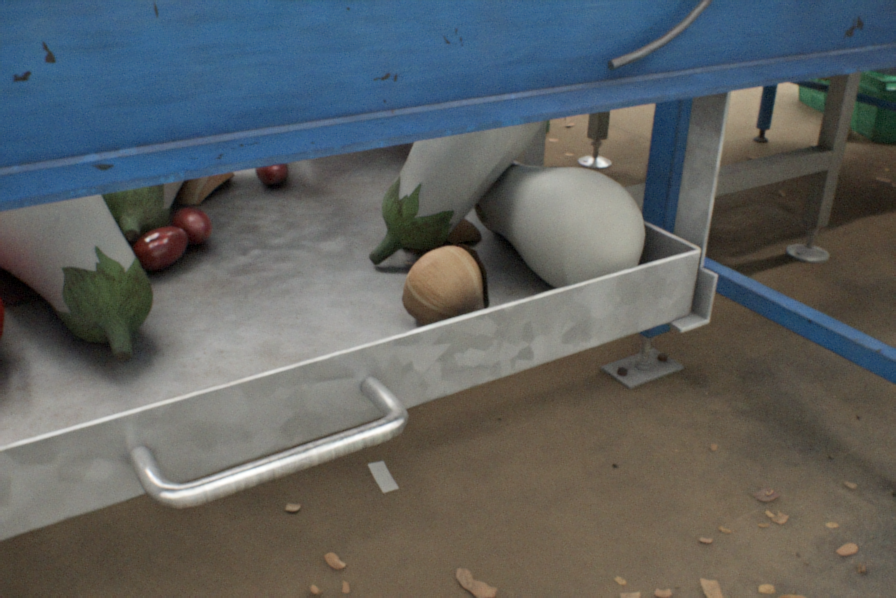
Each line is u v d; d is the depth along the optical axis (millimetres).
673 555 1067
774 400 1377
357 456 1228
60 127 325
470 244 630
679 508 1145
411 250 618
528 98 431
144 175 321
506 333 464
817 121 2856
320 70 372
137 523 1096
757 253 1886
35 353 484
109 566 1028
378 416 439
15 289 531
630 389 1395
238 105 359
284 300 547
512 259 609
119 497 377
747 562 1058
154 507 1124
